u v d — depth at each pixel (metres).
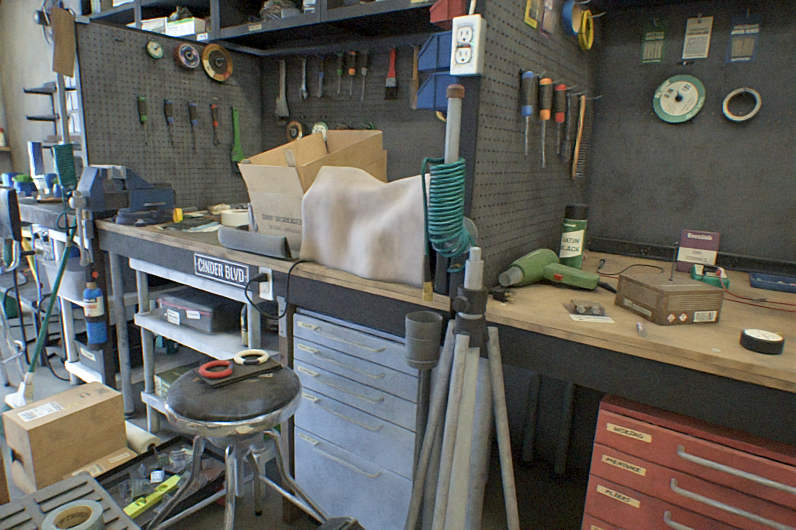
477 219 1.146
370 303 1.343
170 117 2.342
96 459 1.941
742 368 0.865
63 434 1.819
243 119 2.717
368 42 2.316
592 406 2.004
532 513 1.836
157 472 1.738
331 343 1.468
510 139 1.228
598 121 1.805
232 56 2.598
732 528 0.929
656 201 1.733
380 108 2.336
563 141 1.532
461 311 0.978
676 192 1.693
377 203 1.343
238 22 2.540
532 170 1.385
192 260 1.798
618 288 1.164
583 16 1.466
